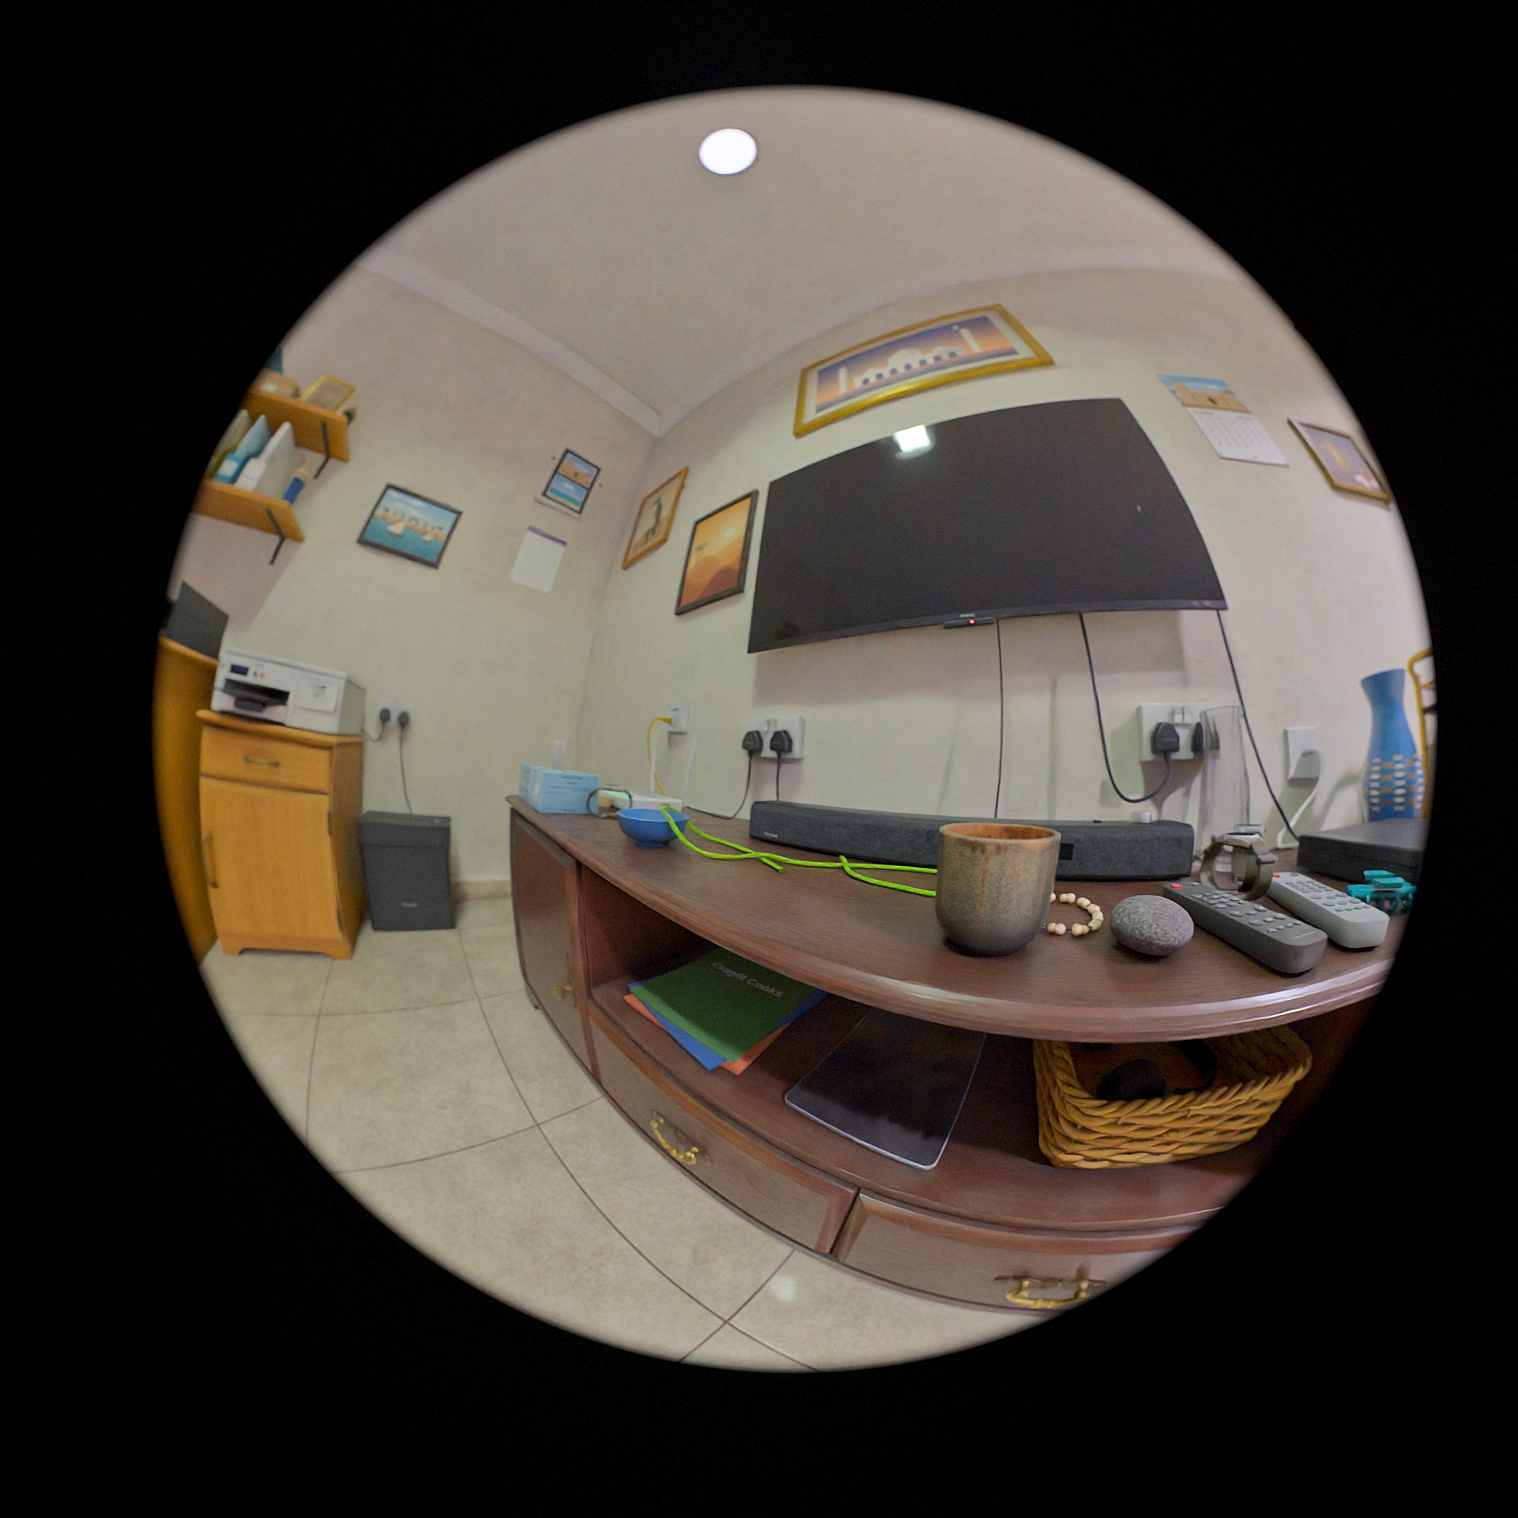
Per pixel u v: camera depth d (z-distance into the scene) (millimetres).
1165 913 113
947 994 136
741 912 242
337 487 350
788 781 732
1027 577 457
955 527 535
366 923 453
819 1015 387
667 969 468
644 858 355
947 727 567
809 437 876
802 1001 408
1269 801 211
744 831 600
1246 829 150
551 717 1304
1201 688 314
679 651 1022
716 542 1001
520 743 1178
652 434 1620
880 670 652
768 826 510
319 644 442
